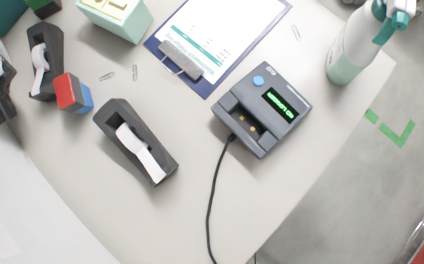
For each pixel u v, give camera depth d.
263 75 0.451
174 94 0.491
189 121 0.479
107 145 0.486
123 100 0.460
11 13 0.541
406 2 0.232
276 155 0.453
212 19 0.507
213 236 0.438
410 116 1.273
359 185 1.241
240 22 0.500
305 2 0.501
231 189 0.450
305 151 0.449
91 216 0.464
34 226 0.350
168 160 0.425
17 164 0.443
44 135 0.504
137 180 0.469
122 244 0.449
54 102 0.515
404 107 1.286
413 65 1.321
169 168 0.405
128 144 0.419
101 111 0.432
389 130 1.273
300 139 0.454
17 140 0.509
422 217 1.167
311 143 0.451
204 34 0.503
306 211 1.247
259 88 0.441
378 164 1.249
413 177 1.213
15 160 0.447
